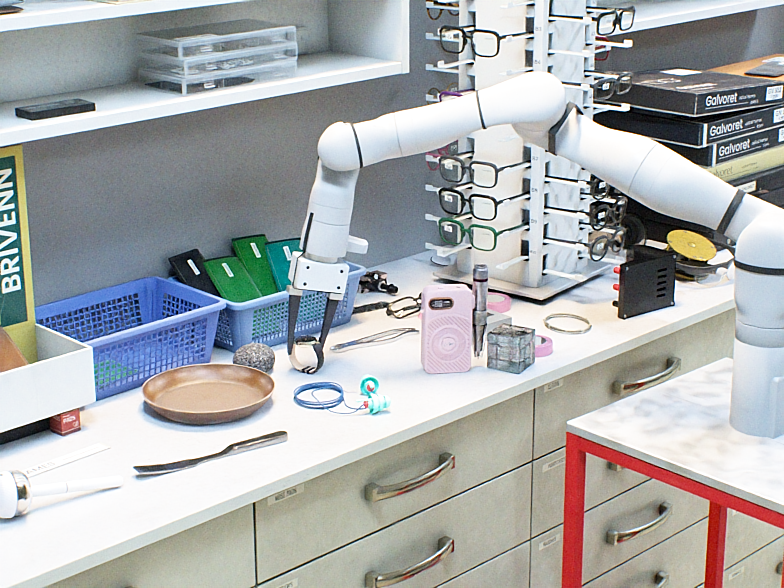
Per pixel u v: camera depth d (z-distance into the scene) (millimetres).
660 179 2340
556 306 2864
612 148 2386
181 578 2105
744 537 3177
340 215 2461
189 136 2716
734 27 3836
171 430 2324
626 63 3558
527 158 3057
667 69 3397
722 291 2944
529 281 2905
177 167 2712
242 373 2494
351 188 2480
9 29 2201
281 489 2168
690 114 3060
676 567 3013
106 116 2345
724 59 3835
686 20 3346
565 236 2949
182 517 2050
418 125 2421
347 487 2301
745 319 2326
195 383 2490
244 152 2812
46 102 2433
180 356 2616
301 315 2776
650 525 2847
